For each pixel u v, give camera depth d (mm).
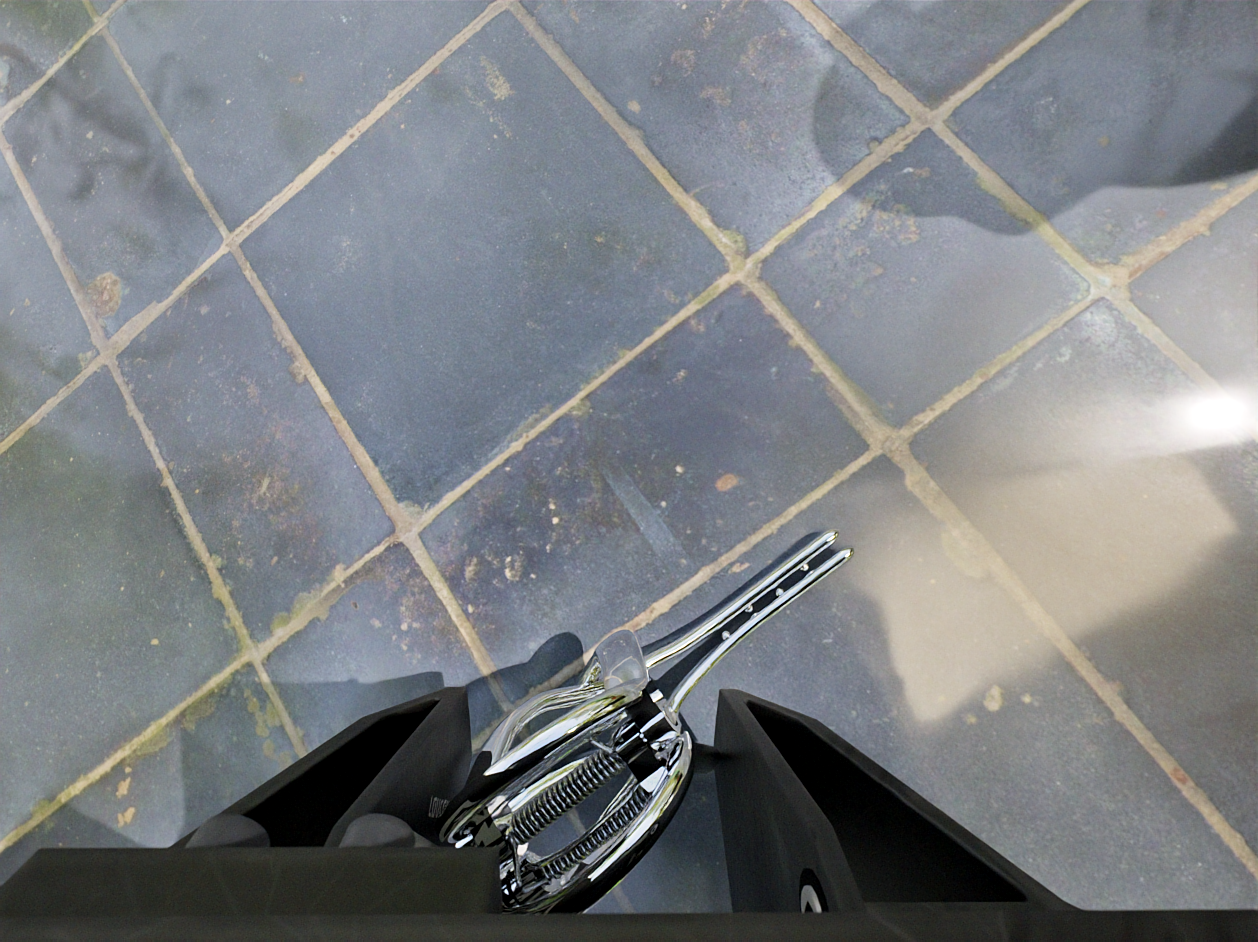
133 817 142
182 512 150
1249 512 101
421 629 132
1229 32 111
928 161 120
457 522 133
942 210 118
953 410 113
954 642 108
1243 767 97
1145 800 99
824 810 76
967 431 112
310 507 142
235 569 145
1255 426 102
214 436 151
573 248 135
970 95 120
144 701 146
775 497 119
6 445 166
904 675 109
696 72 134
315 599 139
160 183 166
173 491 152
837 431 117
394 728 77
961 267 116
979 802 104
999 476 110
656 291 129
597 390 130
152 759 143
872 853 70
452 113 147
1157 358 107
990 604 108
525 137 142
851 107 125
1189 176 109
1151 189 110
